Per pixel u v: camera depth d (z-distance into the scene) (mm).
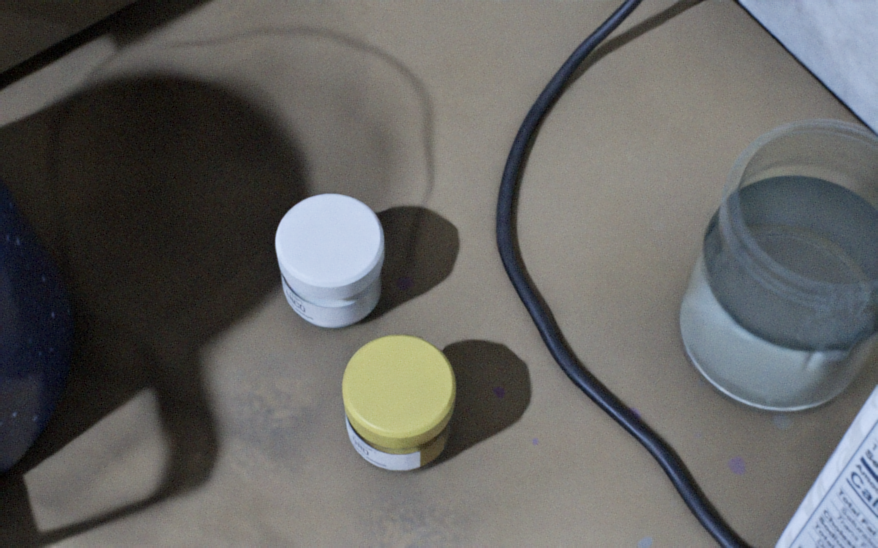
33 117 548
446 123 548
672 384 500
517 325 510
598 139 545
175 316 510
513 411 495
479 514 478
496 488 482
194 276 518
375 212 530
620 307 513
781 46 566
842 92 558
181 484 482
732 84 557
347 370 462
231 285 516
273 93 554
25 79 556
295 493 481
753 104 553
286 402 496
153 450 487
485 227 528
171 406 495
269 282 517
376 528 476
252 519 477
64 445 488
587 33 568
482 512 478
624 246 524
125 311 511
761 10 573
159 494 480
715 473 485
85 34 566
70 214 529
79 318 510
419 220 529
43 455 486
